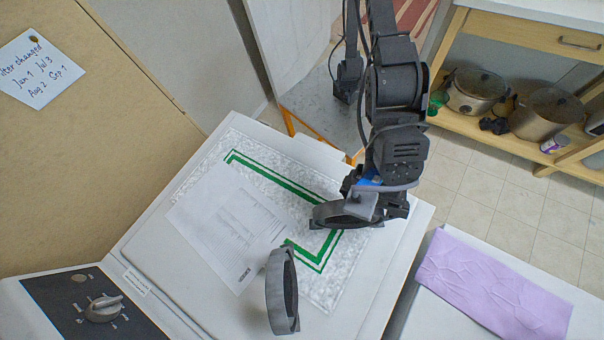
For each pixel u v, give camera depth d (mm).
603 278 1193
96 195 577
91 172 544
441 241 514
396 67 295
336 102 931
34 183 464
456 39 1544
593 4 782
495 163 1510
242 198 584
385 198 371
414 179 301
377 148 303
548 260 1253
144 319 495
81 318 431
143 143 621
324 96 952
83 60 444
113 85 504
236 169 622
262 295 491
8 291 416
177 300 506
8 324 391
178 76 1178
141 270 544
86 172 535
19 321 391
